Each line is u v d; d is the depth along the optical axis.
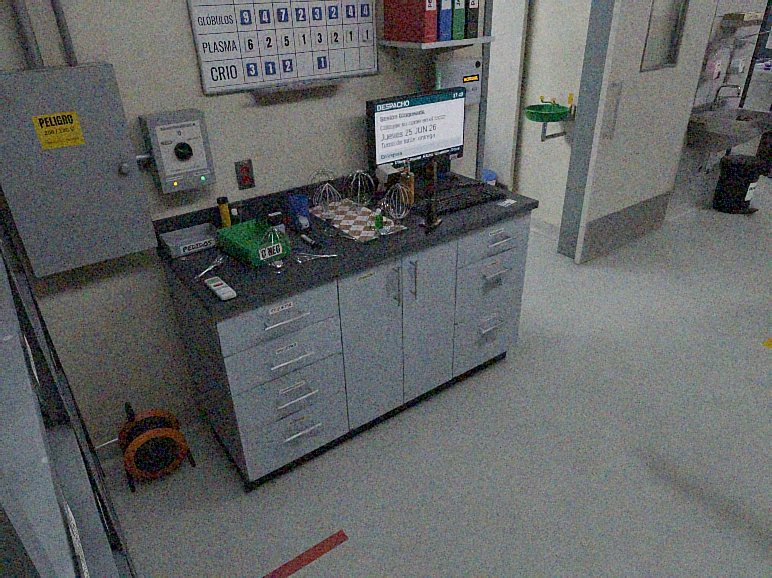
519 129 4.219
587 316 3.245
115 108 1.732
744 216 4.530
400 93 2.492
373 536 1.983
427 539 1.966
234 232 2.070
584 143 3.560
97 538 0.908
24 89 1.577
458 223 2.210
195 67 1.939
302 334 1.946
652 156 3.851
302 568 1.880
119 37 1.771
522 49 3.904
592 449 2.322
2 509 0.233
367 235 2.120
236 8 1.933
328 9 2.131
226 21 1.930
